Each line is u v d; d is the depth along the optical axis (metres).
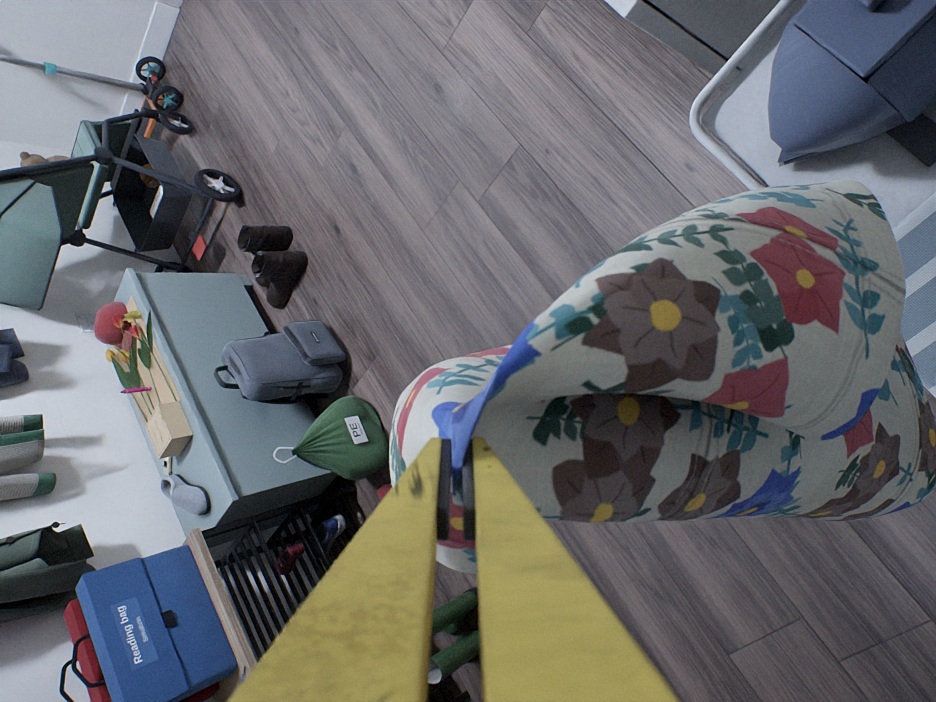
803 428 0.186
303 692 0.058
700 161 1.344
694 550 1.411
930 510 1.129
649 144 1.413
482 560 0.082
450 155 1.785
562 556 0.083
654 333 0.143
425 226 1.866
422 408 0.160
